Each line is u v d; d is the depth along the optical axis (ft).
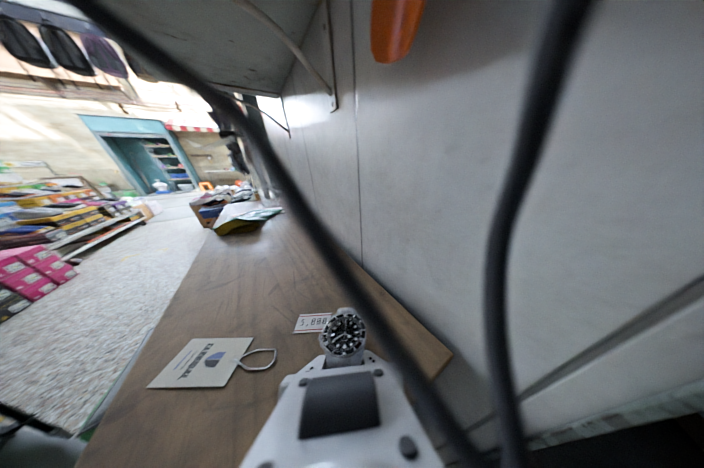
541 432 0.414
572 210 0.258
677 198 0.190
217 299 0.783
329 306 0.726
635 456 1.642
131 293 3.983
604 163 0.221
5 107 12.420
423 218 0.513
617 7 0.184
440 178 0.424
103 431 0.401
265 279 0.907
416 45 0.371
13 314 3.466
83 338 2.961
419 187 0.489
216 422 0.409
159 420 0.416
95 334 3.026
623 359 0.262
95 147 15.208
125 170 15.323
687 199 0.185
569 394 0.338
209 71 1.010
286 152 1.913
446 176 0.409
